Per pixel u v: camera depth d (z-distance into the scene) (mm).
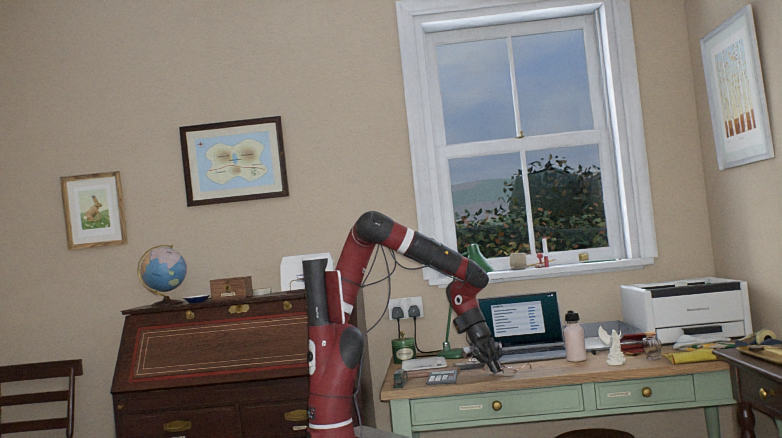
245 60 3288
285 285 3024
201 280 3272
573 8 3258
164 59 3309
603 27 3252
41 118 3333
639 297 2814
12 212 3328
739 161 2796
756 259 2737
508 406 2431
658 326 2744
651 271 3165
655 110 3183
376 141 3246
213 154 3268
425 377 2594
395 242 2416
